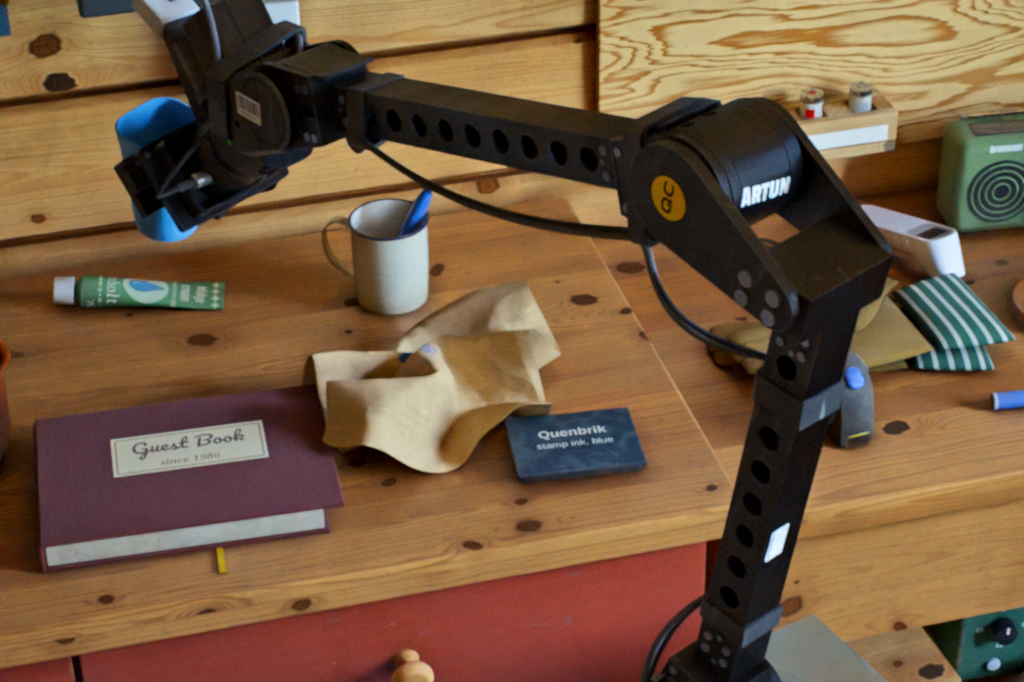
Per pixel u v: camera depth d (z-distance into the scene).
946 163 2.117
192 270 1.993
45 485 1.682
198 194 1.641
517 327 1.836
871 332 1.947
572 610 1.729
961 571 1.881
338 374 1.769
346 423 1.713
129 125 1.702
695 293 2.057
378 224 1.945
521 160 1.334
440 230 2.045
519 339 1.765
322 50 1.496
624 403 1.804
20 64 1.902
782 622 1.859
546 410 1.764
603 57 2.030
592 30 2.038
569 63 2.040
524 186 2.097
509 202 2.102
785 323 1.166
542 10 2.003
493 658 1.735
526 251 2.010
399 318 1.919
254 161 1.572
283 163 1.565
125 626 1.599
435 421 1.742
